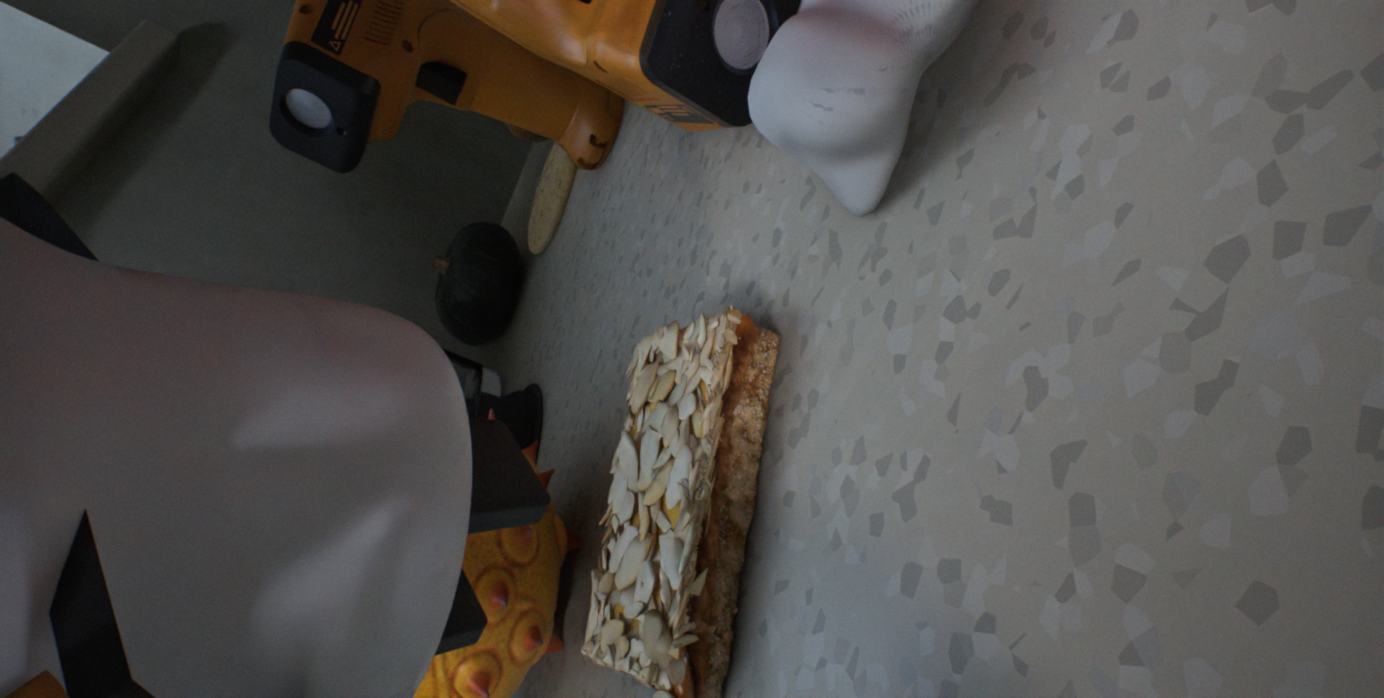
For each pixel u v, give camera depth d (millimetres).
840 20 142
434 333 592
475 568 223
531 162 601
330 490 86
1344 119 86
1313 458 79
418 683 109
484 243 476
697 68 202
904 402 137
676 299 249
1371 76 84
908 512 129
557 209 440
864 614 132
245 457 79
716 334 180
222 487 77
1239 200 94
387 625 96
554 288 410
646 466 195
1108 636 93
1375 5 86
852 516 142
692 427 181
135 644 72
